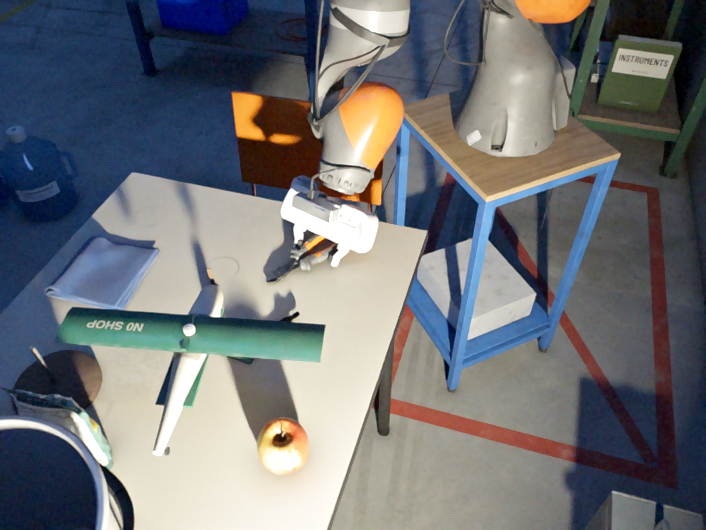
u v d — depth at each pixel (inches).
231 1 117.96
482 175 51.33
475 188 50.64
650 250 87.45
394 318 41.89
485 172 51.62
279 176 63.78
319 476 33.89
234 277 44.78
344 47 38.88
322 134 43.73
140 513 32.48
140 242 47.55
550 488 62.72
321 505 32.72
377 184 61.09
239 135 61.97
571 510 61.07
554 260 86.23
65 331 33.24
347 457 34.68
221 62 129.11
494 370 73.16
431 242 89.07
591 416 68.59
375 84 41.61
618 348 75.24
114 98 119.12
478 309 67.21
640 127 95.81
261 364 39.28
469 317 60.98
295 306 42.74
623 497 48.56
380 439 66.90
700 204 90.59
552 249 87.81
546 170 51.75
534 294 68.75
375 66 127.11
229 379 38.49
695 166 97.05
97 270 45.11
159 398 31.50
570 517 60.57
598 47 109.76
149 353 39.98
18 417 25.91
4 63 130.28
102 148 107.00
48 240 90.23
